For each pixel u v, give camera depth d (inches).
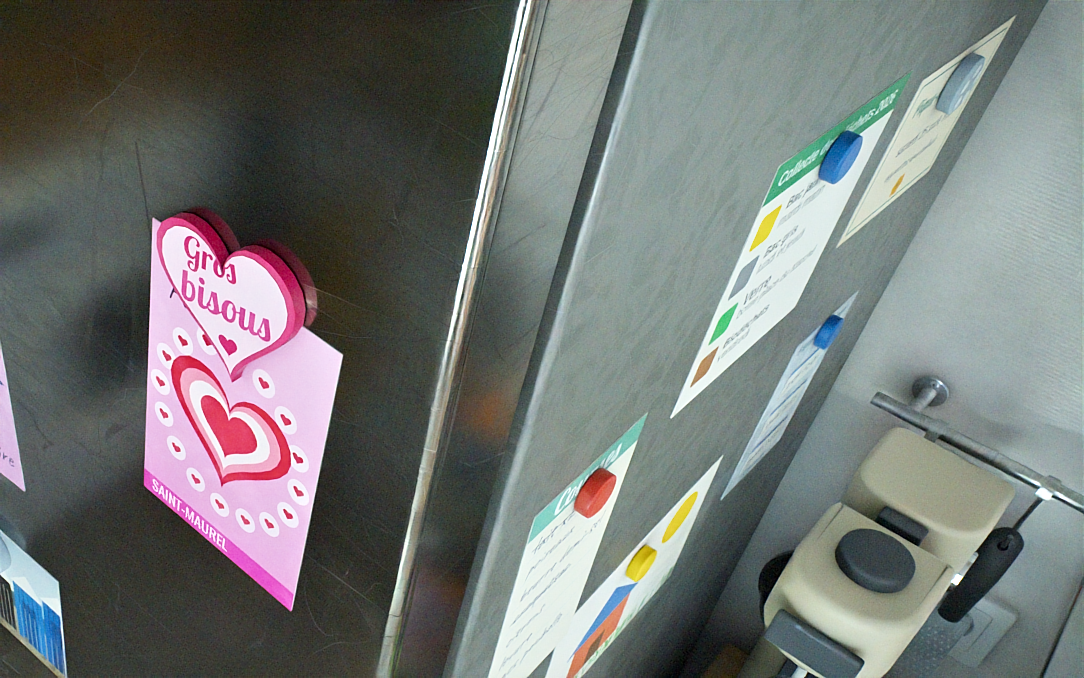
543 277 14.62
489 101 11.61
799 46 17.46
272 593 19.39
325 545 17.62
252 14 13.23
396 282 13.76
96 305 18.71
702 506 33.00
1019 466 36.27
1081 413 36.21
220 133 14.60
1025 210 34.46
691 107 15.38
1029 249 34.89
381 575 16.99
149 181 16.10
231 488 18.63
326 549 17.65
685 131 15.69
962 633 40.52
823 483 43.32
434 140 12.32
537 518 20.28
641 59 13.43
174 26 14.21
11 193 18.77
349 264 14.16
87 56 15.67
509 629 22.96
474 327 13.79
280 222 14.65
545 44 11.42
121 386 19.46
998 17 27.32
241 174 14.71
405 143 12.61
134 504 21.28
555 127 12.58
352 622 18.17
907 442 34.72
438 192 12.63
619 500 24.55
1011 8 27.88
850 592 30.57
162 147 15.53
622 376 19.71
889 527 32.65
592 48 12.26
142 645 24.18
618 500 24.48
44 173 17.81
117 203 16.89
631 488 24.82
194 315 16.57
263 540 18.75
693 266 19.44
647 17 13.11
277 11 12.95
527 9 10.90
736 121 17.10
